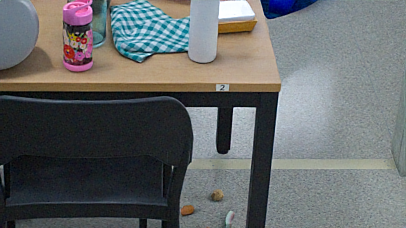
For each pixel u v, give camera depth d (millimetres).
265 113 2742
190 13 2707
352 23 4533
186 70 2722
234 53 2802
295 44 4365
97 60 2740
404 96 3608
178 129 2586
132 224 3394
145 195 2764
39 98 2677
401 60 4305
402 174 3659
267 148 2800
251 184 2867
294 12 4585
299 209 3497
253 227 2933
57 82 2647
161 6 2990
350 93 4084
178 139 2607
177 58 2767
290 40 4389
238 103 2728
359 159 3737
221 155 3718
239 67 2746
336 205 3523
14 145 2563
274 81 2700
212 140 3788
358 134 3864
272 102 2727
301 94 4061
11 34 2610
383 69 4240
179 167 2669
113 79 2670
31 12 2606
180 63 2748
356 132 3873
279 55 4287
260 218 2919
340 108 3996
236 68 2742
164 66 2732
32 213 2727
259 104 2729
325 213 3486
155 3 3002
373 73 4212
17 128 2525
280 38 4398
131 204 2737
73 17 2609
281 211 3484
